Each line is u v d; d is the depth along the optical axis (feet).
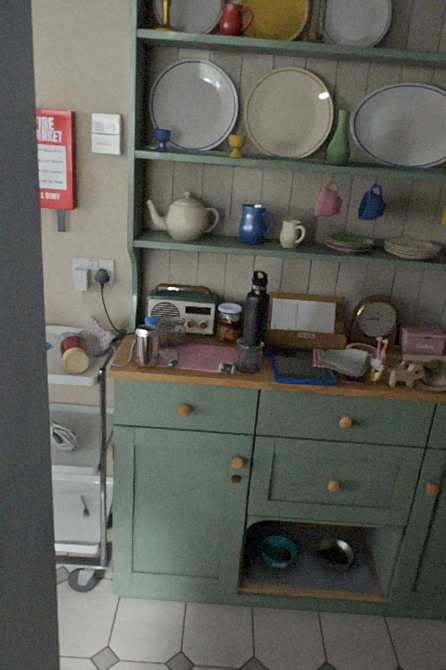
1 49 0.825
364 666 5.776
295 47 4.913
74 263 6.295
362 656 5.883
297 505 5.828
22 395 1.030
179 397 5.397
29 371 1.059
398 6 5.298
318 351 5.887
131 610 6.208
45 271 6.367
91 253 6.281
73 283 6.412
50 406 6.838
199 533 6.017
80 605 6.221
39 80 5.646
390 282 6.273
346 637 6.087
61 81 5.646
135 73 5.004
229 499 5.817
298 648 5.916
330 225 6.057
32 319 1.053
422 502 5.783
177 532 6.018
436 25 5.349
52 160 5.779
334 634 6.111
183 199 5.629
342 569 6.619
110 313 6.536
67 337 5.735
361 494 5.793
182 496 5.846
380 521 5.881
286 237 5.676
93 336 6.224
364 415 5.428
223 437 5.548
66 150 5.740
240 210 6.018
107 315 6.291
